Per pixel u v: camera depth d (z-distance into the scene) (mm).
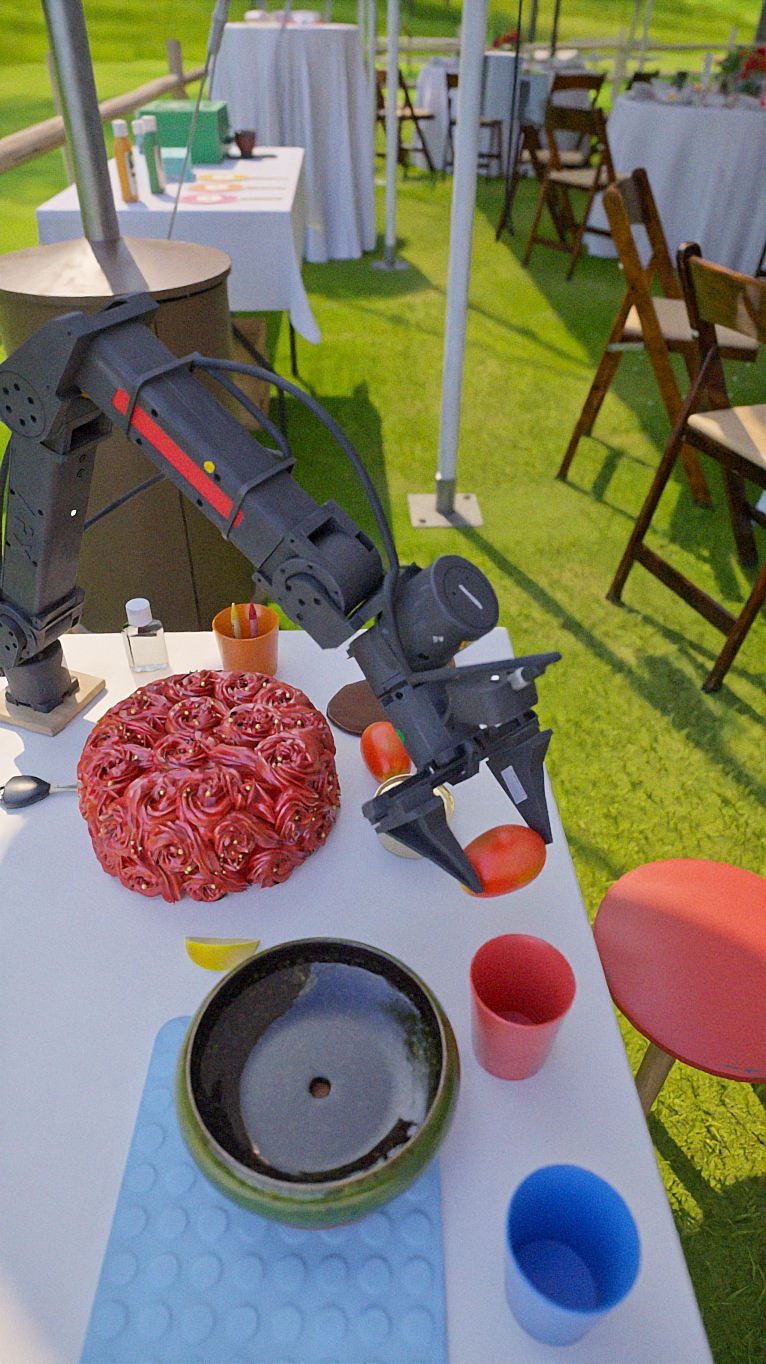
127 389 581
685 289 1667
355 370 3401
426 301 4198
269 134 4498
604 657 1879
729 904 997
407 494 2531
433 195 6746
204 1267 498
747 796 1560
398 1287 491
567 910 704
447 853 590
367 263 4878
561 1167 466
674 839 1477
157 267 1485
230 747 716
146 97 4825
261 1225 515
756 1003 897
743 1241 992
